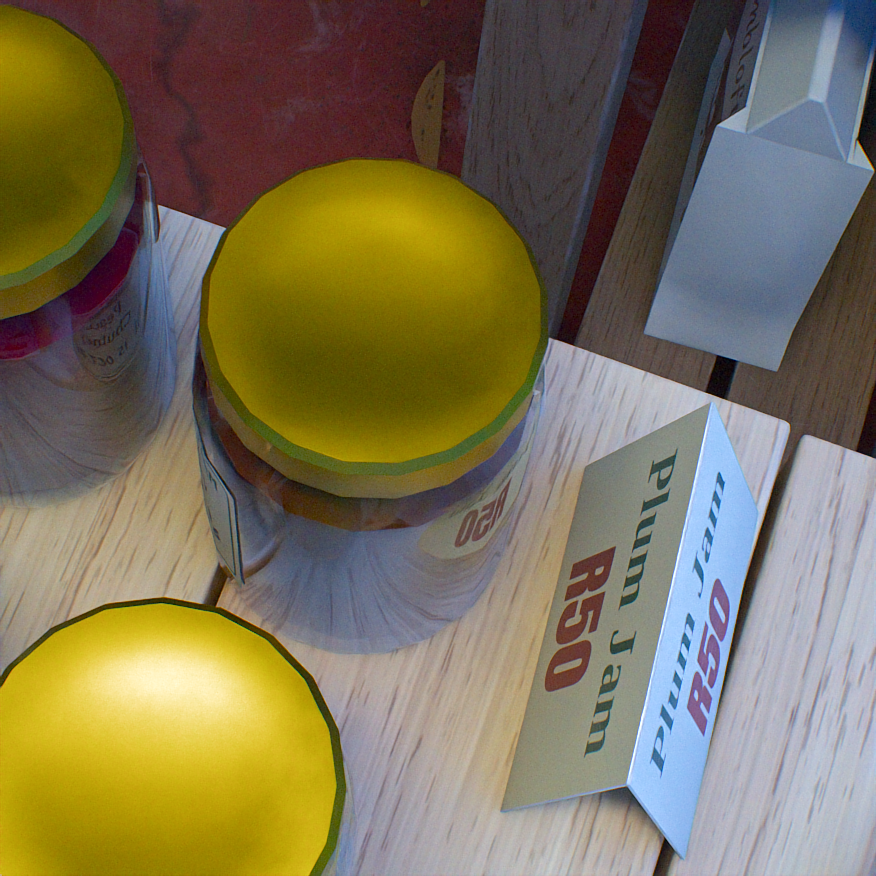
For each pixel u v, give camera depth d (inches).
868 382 44.87
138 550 19.18
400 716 18.71
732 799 18.60
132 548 19.18
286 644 18.91
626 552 18.15
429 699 18.79
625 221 46.06
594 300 45.22
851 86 37.41
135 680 13.97
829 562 19.57
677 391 20.18
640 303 45.27
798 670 19.13
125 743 13.79
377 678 18.84
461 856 18.24
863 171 37.50
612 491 18.96
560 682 18.33
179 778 13.71
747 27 40.10
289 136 56.35
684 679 17.68
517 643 19.06
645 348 44.84
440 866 18.19
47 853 13.43
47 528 19.20
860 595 19.46
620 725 16.90
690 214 40.62
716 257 41.22
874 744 18.89
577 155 34.59
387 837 18.26
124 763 13.73
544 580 19.32
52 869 13.39
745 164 38.26
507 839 18.33
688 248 41.66
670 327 44.60
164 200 55.32
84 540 19.18
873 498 19.87
